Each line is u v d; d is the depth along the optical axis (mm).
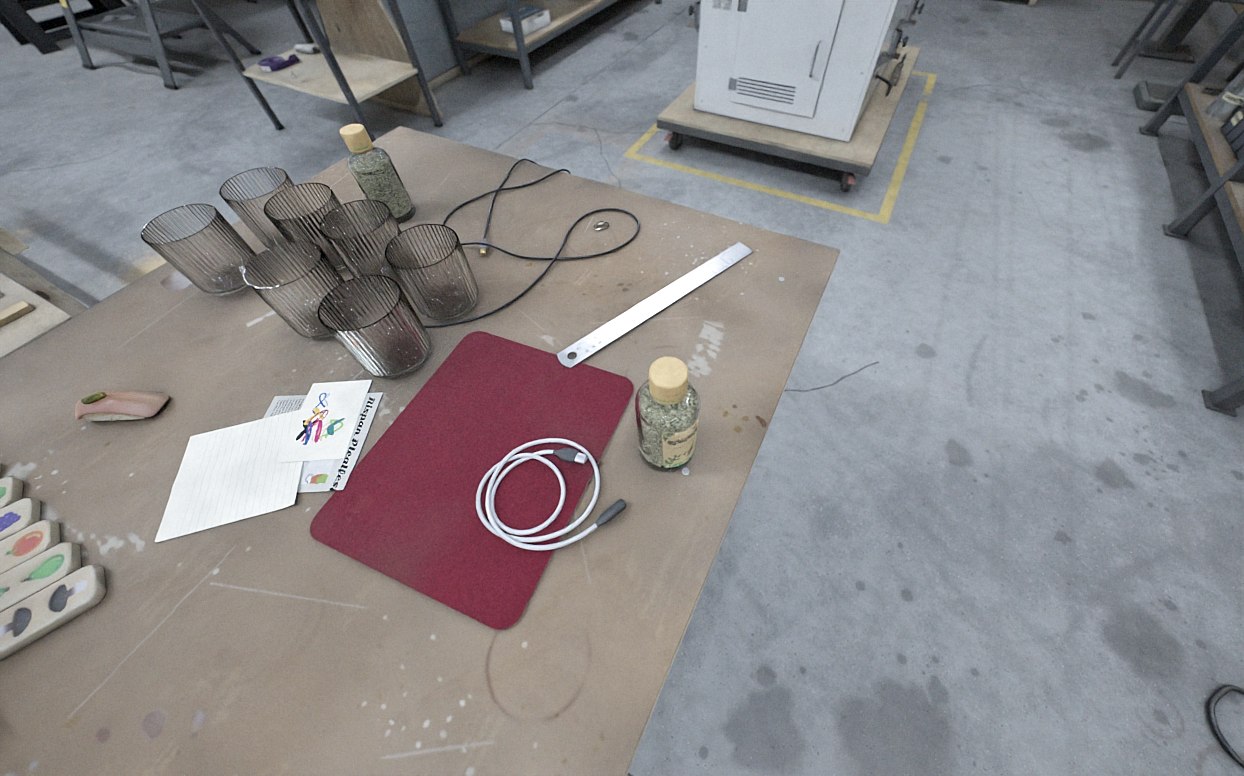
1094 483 1271
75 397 534
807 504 1251
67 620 391
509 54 2759
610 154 2379
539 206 746
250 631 385
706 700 996
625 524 433
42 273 1895
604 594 397
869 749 942
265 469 472
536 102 2758
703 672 1026
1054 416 1401
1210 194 1760
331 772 330
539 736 340
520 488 454
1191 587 1111
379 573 411
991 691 996
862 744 947
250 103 2825
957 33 3296
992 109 2595
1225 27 3154
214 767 333
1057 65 2934
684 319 590
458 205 752
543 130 2547
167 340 585
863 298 1718
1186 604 1089
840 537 1197
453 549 420
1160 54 2980
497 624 383
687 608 390
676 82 2890
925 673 1017
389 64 2387
